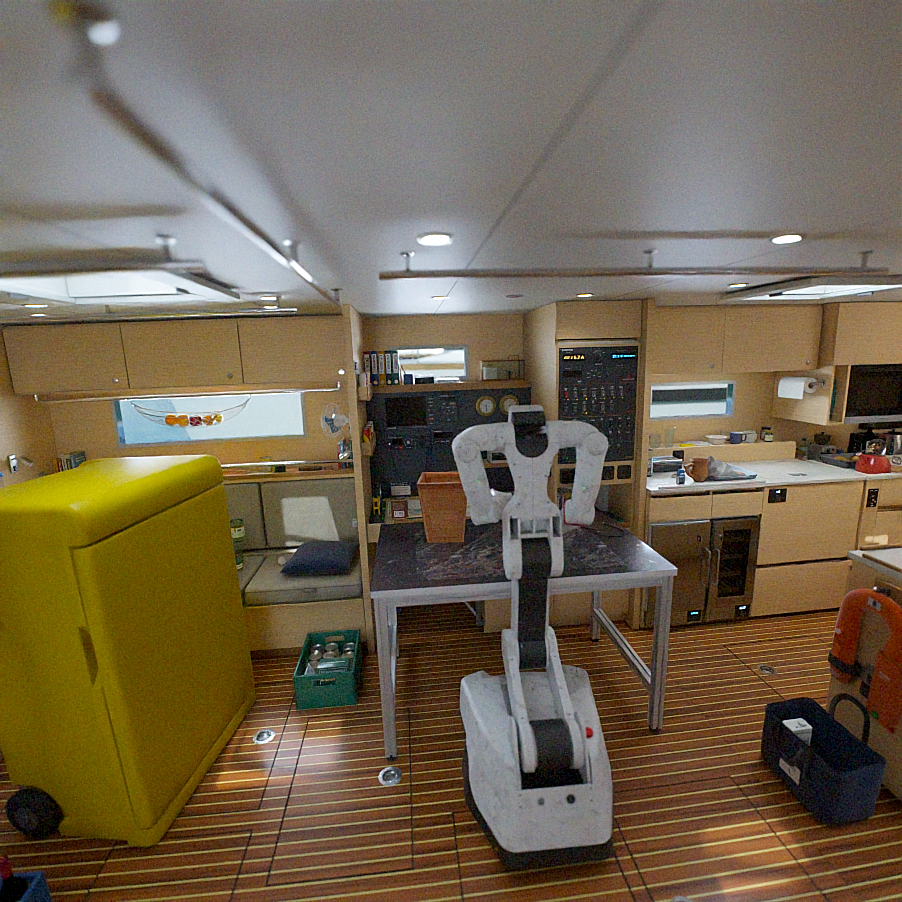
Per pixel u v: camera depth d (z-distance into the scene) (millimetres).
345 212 960
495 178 804
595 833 1574
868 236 1276
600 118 605
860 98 561
